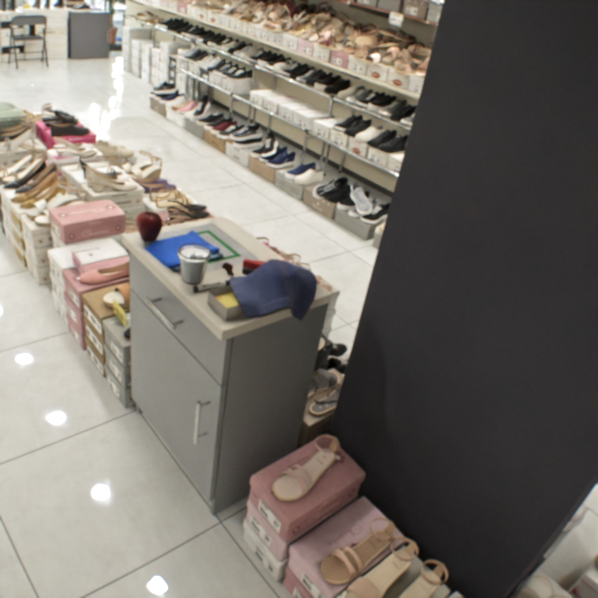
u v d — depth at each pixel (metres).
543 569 1.783
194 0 5.619
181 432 1.768
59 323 2.510
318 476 1.588
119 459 1.929
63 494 1.772
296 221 3.846
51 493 1.767
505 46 1.104
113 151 3.719
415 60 3.779
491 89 1.156
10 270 2.806
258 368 1.531
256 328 1.425
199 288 1.467
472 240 1.288
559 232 1.123
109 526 1.704
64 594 1.486
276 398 1.677
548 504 1.303
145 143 4.721
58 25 6.809
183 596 1.552
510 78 1.116
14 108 3.727
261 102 4.730
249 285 1.427
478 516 1.490
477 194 1.247
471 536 1.529
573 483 1.235
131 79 6.572
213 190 4.085
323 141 4.526
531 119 1.106
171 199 3.136
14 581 1.484
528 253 1.188
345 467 1.644
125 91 6.065
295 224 3.802
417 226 1.401
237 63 5.606
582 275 1.107
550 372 1.218
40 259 2.659
